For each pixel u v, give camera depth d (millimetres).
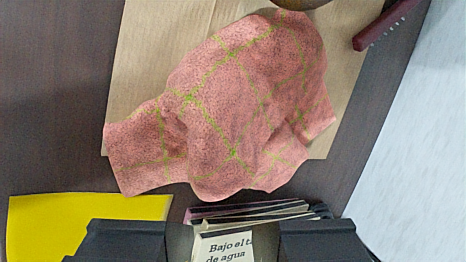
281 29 205
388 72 341
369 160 408
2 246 202
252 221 282
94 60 186
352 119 342
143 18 186
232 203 302
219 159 193
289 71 225
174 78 194
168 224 95
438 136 329
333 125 321
